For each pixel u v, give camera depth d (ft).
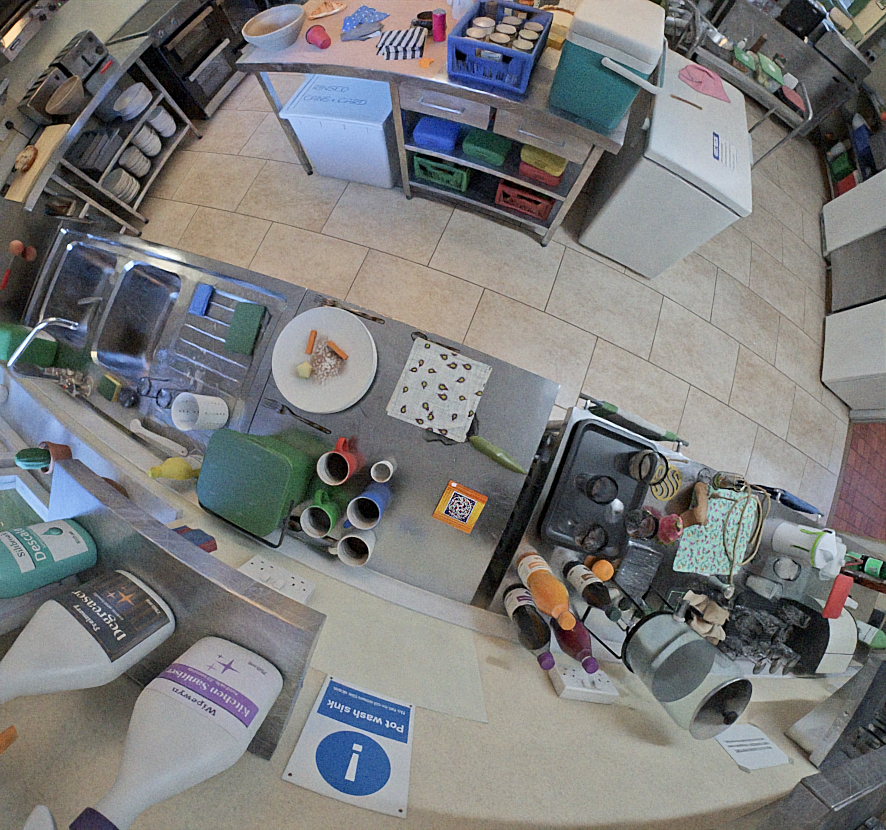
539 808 0.873
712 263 5.886
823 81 3.809
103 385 2.753
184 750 0.467
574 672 1.916
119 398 2.852
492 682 1.768
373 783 0.861
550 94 2.830
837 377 5.081
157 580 0.913
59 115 3.078
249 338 2.849
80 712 0.553
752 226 5.940
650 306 5.823
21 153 2.682
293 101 4.174
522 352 5.779
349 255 5.874
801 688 2.004
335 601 2.085
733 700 1.161
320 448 2.766
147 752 0.408
